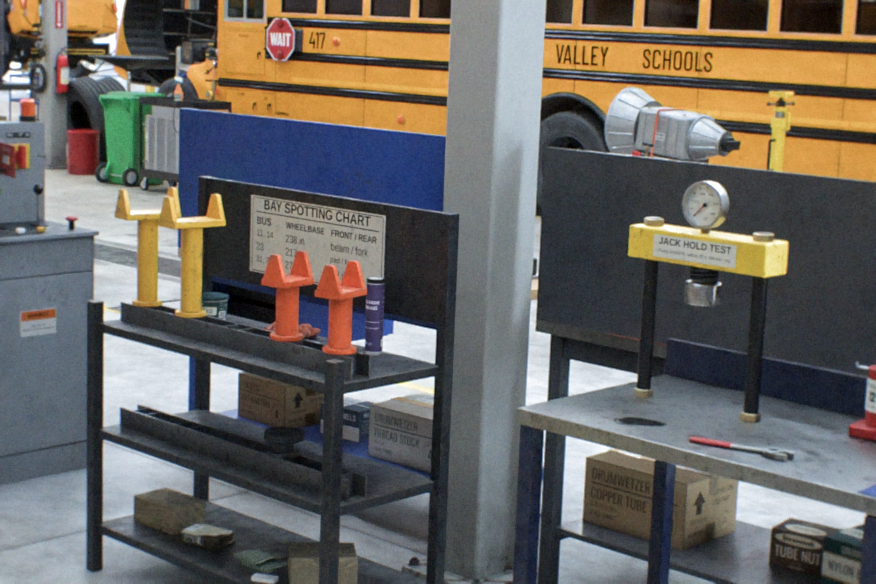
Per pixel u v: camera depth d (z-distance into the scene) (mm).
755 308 3849
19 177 6449
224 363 4728
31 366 6205
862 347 4349
